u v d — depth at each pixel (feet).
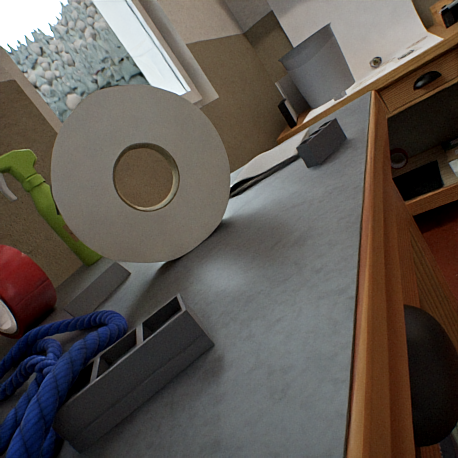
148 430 0.413
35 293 1.364
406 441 0.318
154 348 0.463
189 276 0.793
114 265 1.162
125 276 1.157
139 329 0.507
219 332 0.504
